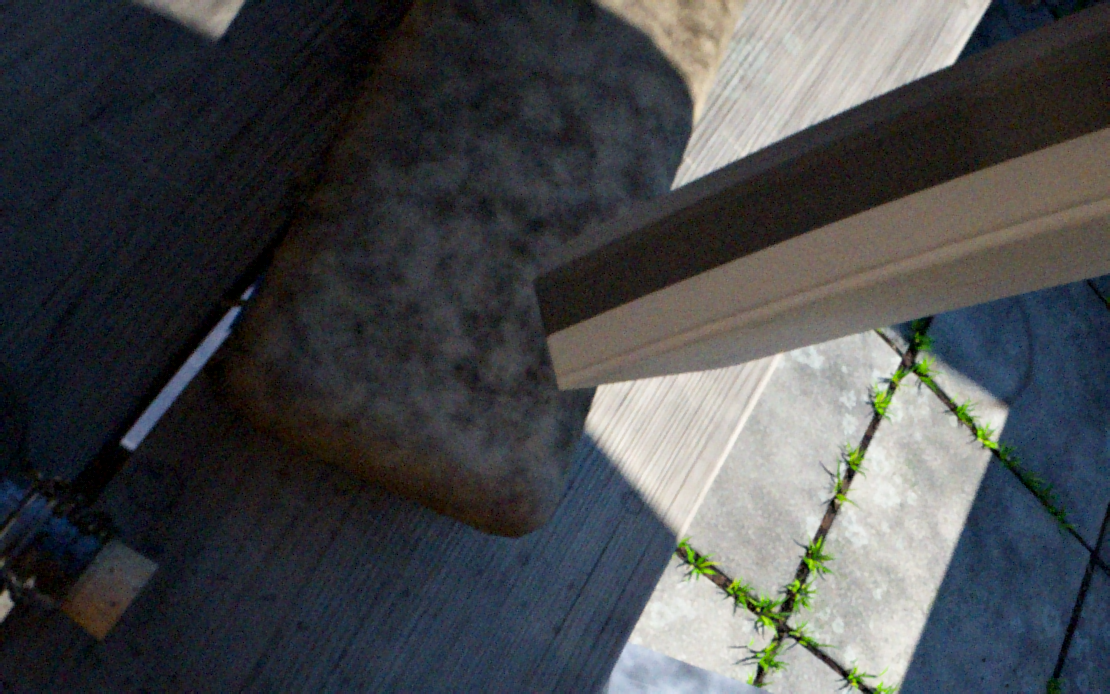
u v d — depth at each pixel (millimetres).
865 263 54
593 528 240
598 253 65
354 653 200
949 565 1480
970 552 1512
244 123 190
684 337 63
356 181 166
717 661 1197
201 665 179
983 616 1518
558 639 231
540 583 230
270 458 191
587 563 238
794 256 57
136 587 152
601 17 202
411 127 173
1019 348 1642
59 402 166
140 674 172
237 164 189
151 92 178
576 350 69
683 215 60
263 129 193
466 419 177
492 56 185
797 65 299
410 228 172
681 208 60
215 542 183
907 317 79
